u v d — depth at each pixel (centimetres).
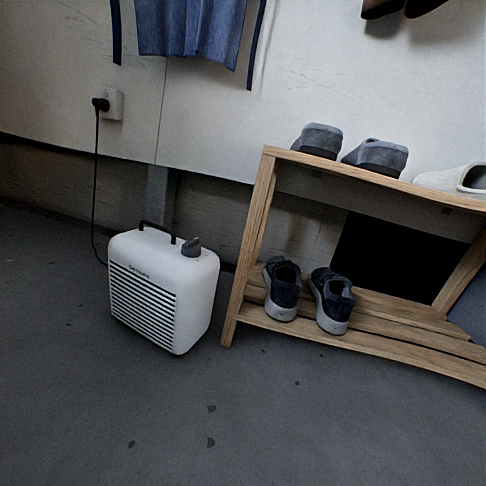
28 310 45.5
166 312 38.9
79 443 28.2
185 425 32.5
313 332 45.1
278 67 54.0
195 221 86.7
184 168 68.0
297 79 54.2
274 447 32.0
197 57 56.6
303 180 62.8
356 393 43.8
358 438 35.6
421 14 43.1
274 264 59.7
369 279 81.9
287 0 49.1
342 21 48.5
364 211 62.2
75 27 60.0
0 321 42.1
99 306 52.0
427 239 72.8
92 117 67.8
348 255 80.1
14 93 70.3
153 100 62.6
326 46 50.5
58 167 90.8
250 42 53.2
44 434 28.6
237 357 48.0
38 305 47.3
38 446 27.6
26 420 29.6
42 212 96.1
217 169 66.3
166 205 77.3
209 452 29.9
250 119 59.9
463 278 58.2
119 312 45.4
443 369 41.5
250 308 48.8
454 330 55.5
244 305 49.4
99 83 63.7
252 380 43.0
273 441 32.8
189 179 81.6
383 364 53.0
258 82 56.2
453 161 53.3
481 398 49.9
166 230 42.9
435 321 58.0
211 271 41.8
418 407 43.5
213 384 40.4
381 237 76.0
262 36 52.3
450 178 42.5
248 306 49.4
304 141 36.1
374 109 53.0
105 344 42.6
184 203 85.1
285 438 33.5
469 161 52.7
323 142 33.7
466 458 37.6
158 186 73.7
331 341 44.1
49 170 92.2
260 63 54.4
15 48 65.4
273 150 34.5
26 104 70.7
